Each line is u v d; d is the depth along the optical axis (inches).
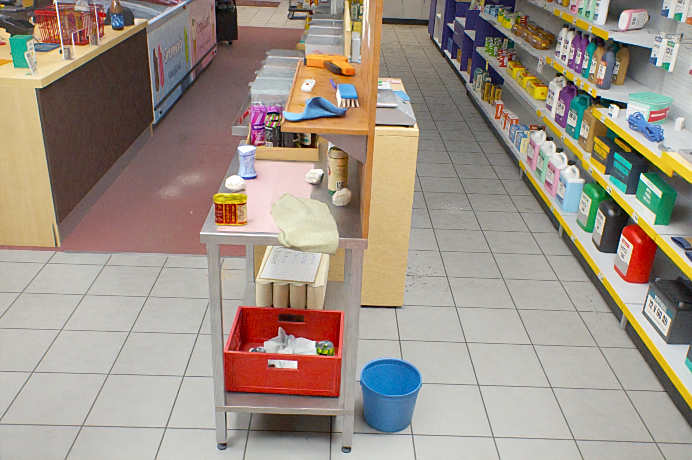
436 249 151.62
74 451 91.62
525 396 106.22
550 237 160.02
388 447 94.75
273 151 101.50
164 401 101.46
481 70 272.87
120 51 178.33
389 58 349.54
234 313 124.15
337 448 94.13
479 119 251.13
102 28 171.32
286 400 91.22
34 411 98.39
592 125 151.25
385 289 125.78
